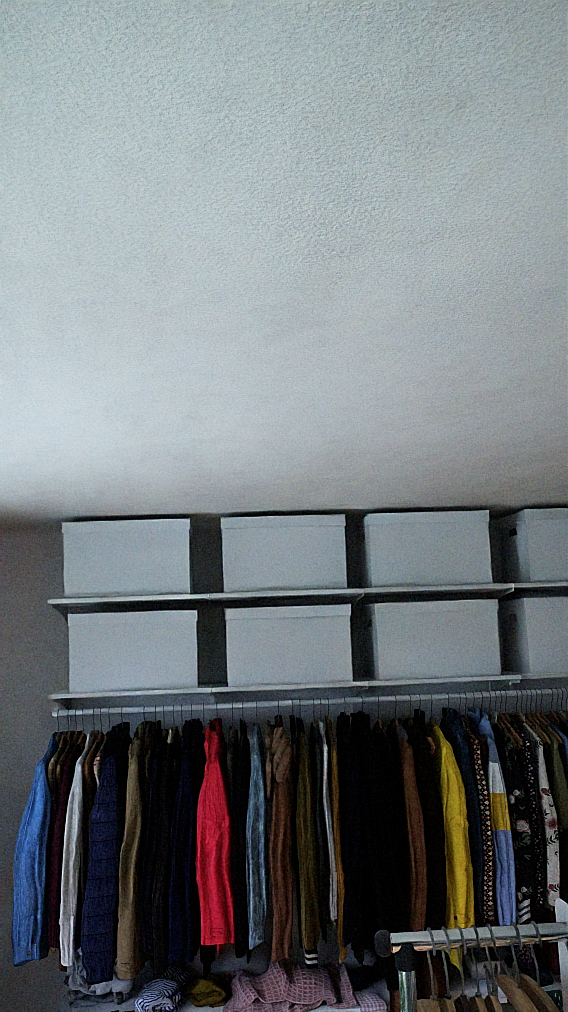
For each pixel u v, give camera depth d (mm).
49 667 3791
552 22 762
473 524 3640
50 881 3155
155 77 815
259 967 3678
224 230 1125
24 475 2674
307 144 936
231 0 721
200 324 1456
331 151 951
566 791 3315
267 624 3524
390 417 2130
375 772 3294
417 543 3613
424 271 1276
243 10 733
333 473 2835
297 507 3546
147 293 1318
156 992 3358
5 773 3717
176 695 3812
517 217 1120
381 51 791
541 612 3610
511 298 1393
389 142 938
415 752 3456
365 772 3300
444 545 3619
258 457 2540
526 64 817
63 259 1191
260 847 3219
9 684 3770
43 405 1907
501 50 796
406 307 1415
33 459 2451
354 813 3244
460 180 1023
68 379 1728
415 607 3570
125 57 786
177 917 3163
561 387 1921
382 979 3574
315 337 1540
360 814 3247
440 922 3222
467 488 3235
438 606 3577
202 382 1782
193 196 1036
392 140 934
